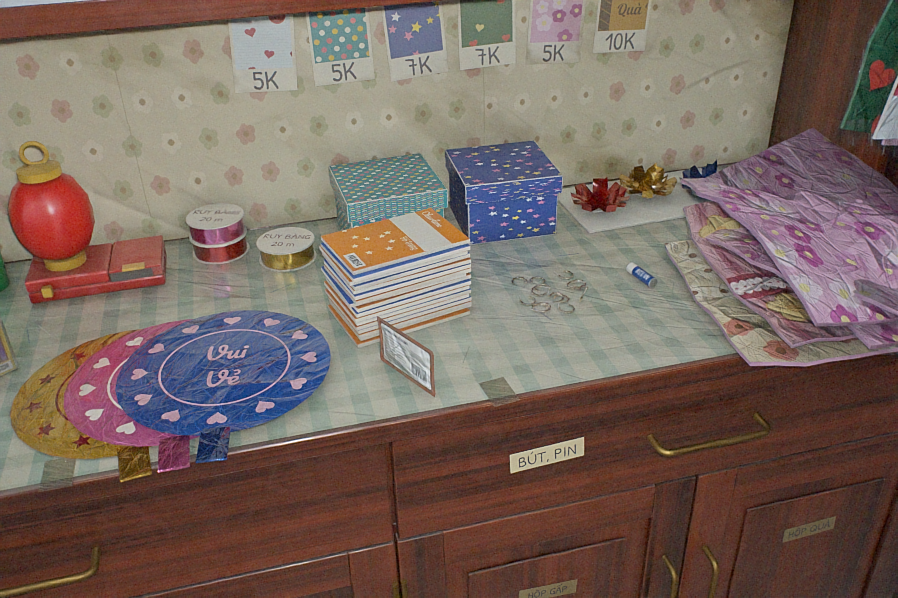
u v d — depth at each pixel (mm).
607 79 1295
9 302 1108
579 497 1026
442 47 1205
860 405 1073
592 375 937
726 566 1185
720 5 1281
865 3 1165
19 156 1134
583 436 976
